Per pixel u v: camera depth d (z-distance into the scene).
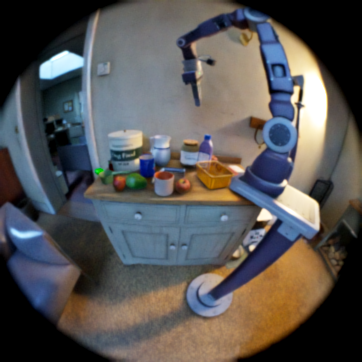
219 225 0.652
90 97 0.652
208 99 0.710
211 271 0.934
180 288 0.805
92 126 0.762
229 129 0.813
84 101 0.656
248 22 0.129
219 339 0.425
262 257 0.310
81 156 1.626
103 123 0.768
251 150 0.890
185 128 0.814
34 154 0.883
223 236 0.716
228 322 0.534
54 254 0.403
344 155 0.746
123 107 0.723
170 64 0.588
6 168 0.720
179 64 0.588
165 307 0.663
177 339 0.447
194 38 0.228
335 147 0.796
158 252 0.800
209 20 0.162
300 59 0.423
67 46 0.783
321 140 0.783
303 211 0.202
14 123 0.595
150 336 0.454
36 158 0.921
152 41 0.491
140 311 0.614
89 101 0.656
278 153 0.235
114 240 0.728
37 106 0.753
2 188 0.660
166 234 0.692
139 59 0.557
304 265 0.793
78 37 0.471
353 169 0.612
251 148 0.882
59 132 2.545
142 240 0.721
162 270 0.936
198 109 0.747
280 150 0.225
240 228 0.677
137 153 0.689
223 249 0.813
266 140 0.241
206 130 0.821
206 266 0.978
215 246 0.776
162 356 0.323
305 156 0.894
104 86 0.631
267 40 0.132
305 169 0.972
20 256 0.343
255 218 0.640
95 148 0.849
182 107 0.740
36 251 0.348
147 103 0.720
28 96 0.582
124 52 0.518
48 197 1.145
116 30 0.408
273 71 0.171
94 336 0.351
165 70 0.609
